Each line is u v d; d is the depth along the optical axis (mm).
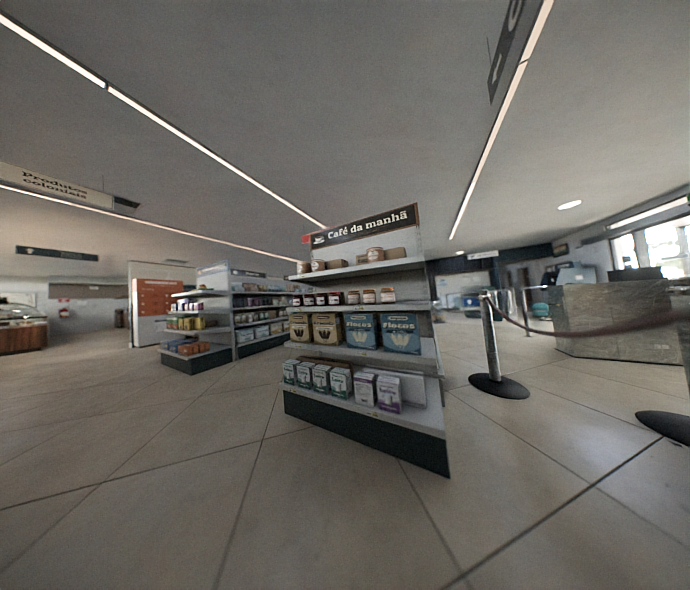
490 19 783
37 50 801
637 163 1780
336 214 2503
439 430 582
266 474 640
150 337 2957
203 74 915
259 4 710
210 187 1789
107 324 6507
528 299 6393
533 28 801
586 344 1506
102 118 1097
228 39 799
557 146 1509
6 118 1068
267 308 2878
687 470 576
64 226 2420
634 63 968
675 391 990
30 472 701
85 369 1945
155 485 623
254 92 1005
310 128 1233
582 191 2251
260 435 831
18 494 617
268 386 1315
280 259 4950
